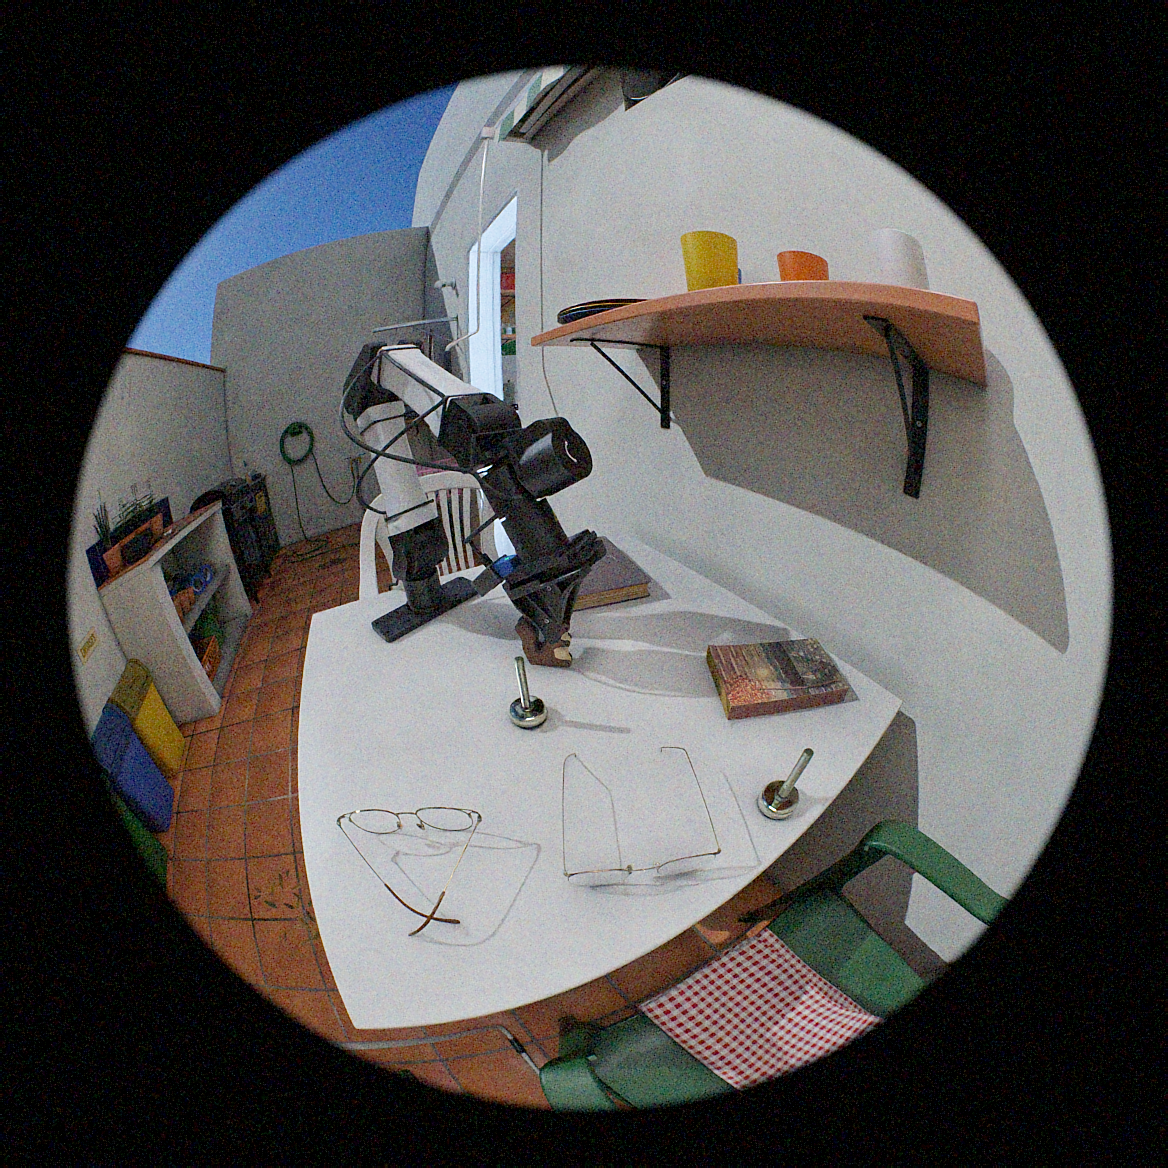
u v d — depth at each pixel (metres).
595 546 0.420
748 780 0.322
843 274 0.285
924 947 0.231
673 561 0.754
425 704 0.424
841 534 0.463
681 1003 0.243
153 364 0.685
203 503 1.534
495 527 2.374
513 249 2.496
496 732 0.392
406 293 2.654
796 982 0.227
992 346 0.151
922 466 0.315
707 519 0.704
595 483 1.022
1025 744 0.190
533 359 1.134
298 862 0.666
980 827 0.232
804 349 0.406
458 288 1.716
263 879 0.549
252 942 0.316
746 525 0.624
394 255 2.332
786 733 0.368
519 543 0.404
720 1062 0.130
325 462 3.040
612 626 0.566
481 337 1.796
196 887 0.347
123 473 0.661
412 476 0.506
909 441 0.286
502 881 0.240
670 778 0.335
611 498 0.975
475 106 0.746
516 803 0.313
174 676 0.903
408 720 0.399
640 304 0.354
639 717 0.410
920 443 0.306
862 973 0.205
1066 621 0.143
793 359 0.430
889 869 0.394
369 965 0.138
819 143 0.135
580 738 0.386
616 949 0.185
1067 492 0.120
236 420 2.234
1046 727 0.159
